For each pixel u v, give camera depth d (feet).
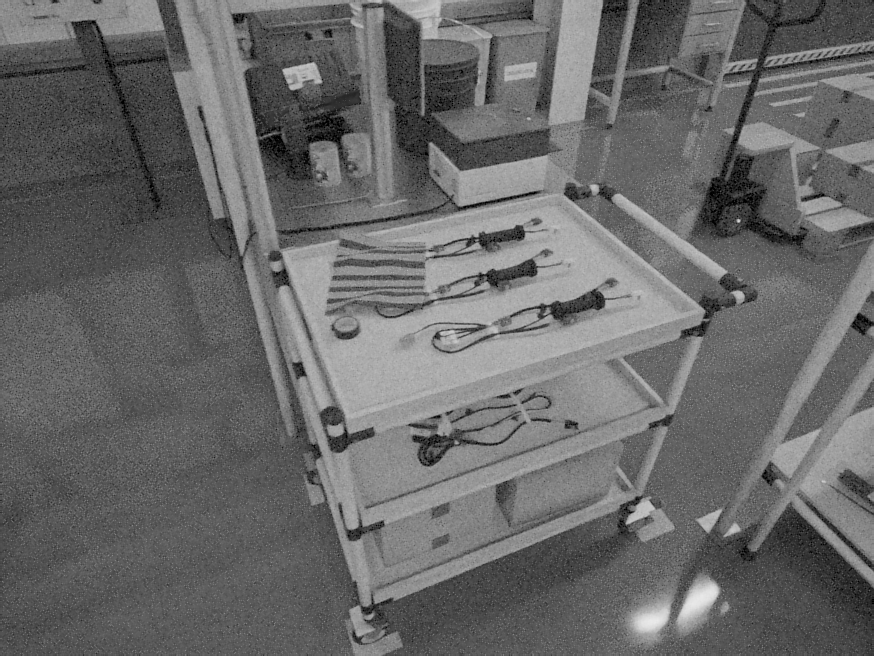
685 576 5.447
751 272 9.195
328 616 5.177
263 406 7.072
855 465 5.209
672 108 14.640
